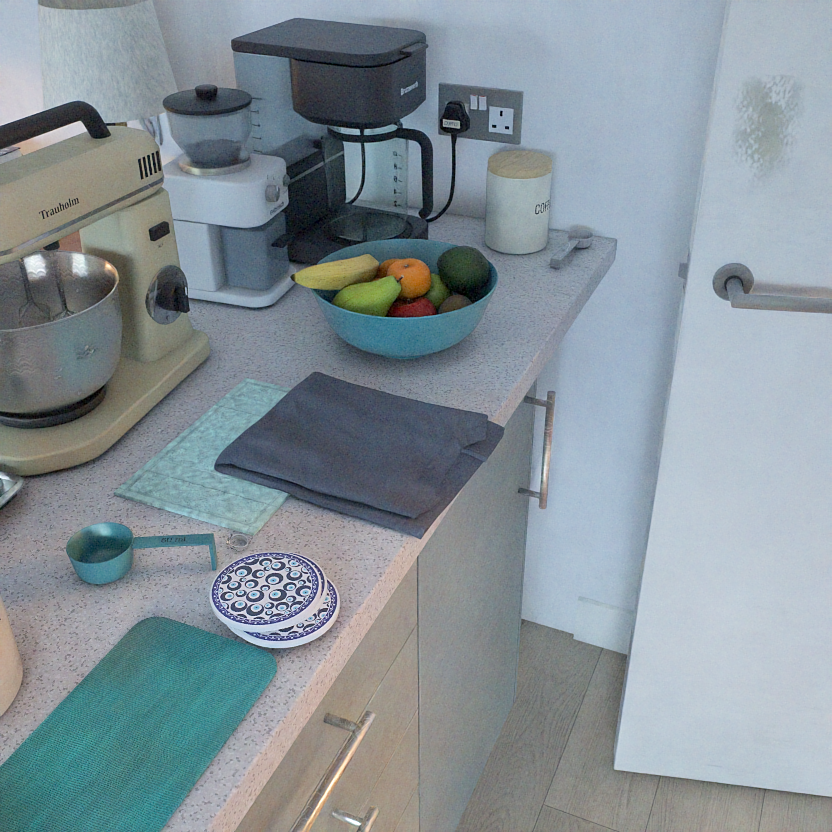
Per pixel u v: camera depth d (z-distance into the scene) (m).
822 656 1.623
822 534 1.496
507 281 1.520
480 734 1.600
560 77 1.567
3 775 0.766
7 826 0.729
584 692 2.013
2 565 0.976
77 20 1.578
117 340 1.129
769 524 1.501
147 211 1.188
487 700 1.595
